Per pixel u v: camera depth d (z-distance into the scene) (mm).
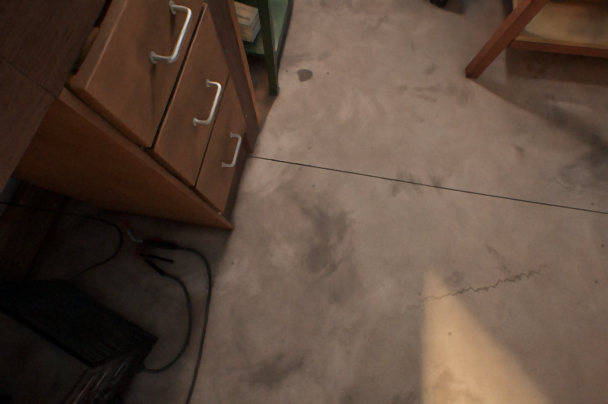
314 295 1024
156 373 928
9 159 257
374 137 1244
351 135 1242
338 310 1011
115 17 332
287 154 1199
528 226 1142
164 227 1079
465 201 1166
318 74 1340
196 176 614
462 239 1114
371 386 941
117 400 845
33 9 259
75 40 301
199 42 531
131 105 372
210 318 985
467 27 1471
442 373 963
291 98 1291
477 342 998
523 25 1097
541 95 1351
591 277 1089
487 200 1171
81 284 1004
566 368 987
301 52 1378
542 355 996
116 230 1068
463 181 1194
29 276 1007
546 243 1123
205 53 563
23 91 260
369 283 1046
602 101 1350
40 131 391
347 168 1190
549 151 1256
